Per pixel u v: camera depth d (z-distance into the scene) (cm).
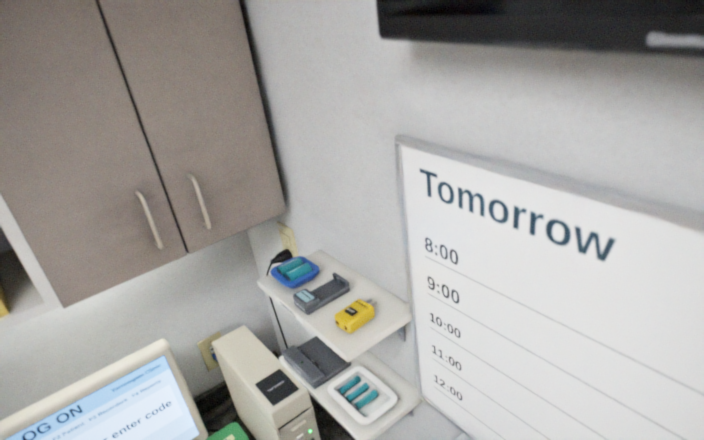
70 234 79.1
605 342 53.2
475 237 62.8
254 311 149.0
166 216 88.2
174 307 131.5
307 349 106.4
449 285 71.4
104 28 72.8
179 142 85.3
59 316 113.6
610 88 42.9
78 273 81.9
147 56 77.7
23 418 96.3
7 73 67.4
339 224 92.9
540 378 63.9
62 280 80.6
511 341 65.5
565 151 48.9
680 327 45.6
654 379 50.2
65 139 74.3
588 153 47.0
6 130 69.4
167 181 86.3
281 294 91.3
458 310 72.1
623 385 53.7
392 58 63.1
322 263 99.0
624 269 47.8
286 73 85.6
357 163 79.5
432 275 73.7
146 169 83.3
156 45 78.0
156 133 82.4
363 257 90.7
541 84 48.0
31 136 71.5
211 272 135.2
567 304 55.3
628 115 42.6
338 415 91.5
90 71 73.5
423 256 73.5
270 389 112.1
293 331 141.9
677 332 46.1
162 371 111.5
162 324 131.0
